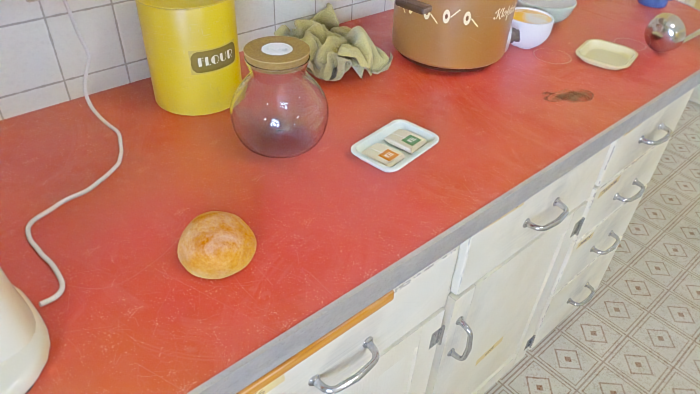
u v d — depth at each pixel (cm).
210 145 83.8
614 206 131.4
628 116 96.3
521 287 116.0
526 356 164.1
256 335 56.6
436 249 69.8
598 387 156.6
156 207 71.9
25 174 76.3
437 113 94.5
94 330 56.2
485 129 90.9
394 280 66.3
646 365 163.1
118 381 51.7
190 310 58.7
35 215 69.6
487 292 100.1
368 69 100.6
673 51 121.0
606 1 146.3
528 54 116.0
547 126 92.6
